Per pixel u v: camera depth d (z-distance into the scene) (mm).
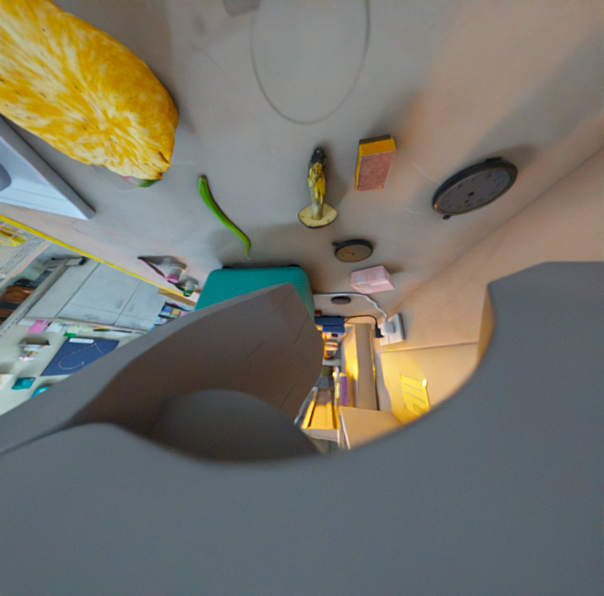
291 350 81
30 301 1671
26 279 2840
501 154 121
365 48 84
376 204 166
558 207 134
